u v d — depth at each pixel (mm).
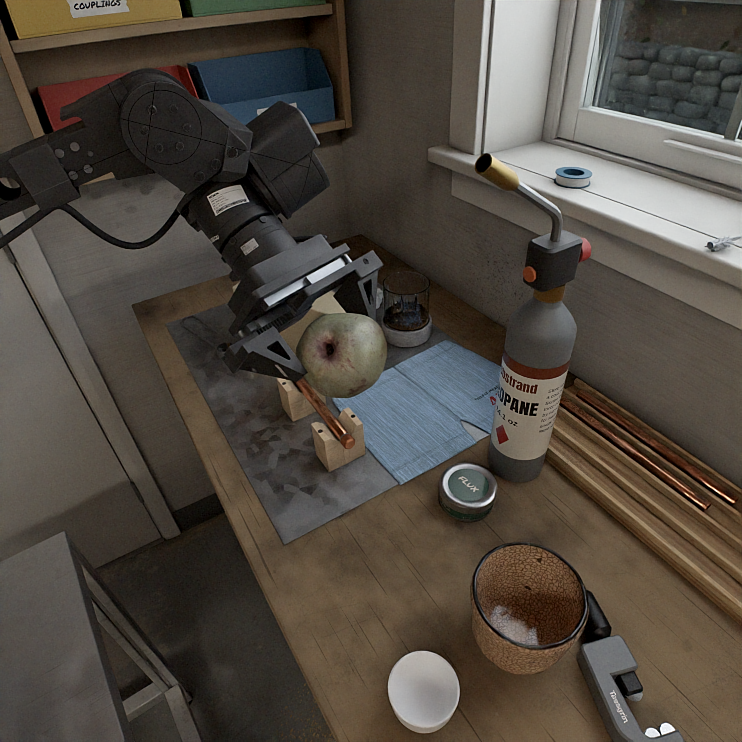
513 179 405
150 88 321
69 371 1188
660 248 589
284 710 1238
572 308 809
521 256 864
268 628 1402
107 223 1063
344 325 388
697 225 602
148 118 330
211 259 1231
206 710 1243
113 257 1106
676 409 708
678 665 489
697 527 595
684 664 489
